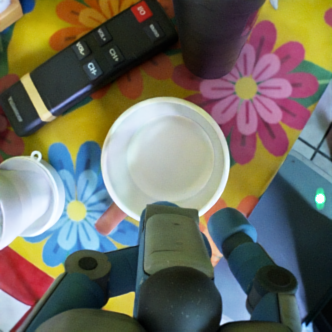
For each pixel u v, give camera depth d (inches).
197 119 10.62
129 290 5.93
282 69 11.65
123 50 11.25
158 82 12.07
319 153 40.16
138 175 11.99
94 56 11.35
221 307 3.18
